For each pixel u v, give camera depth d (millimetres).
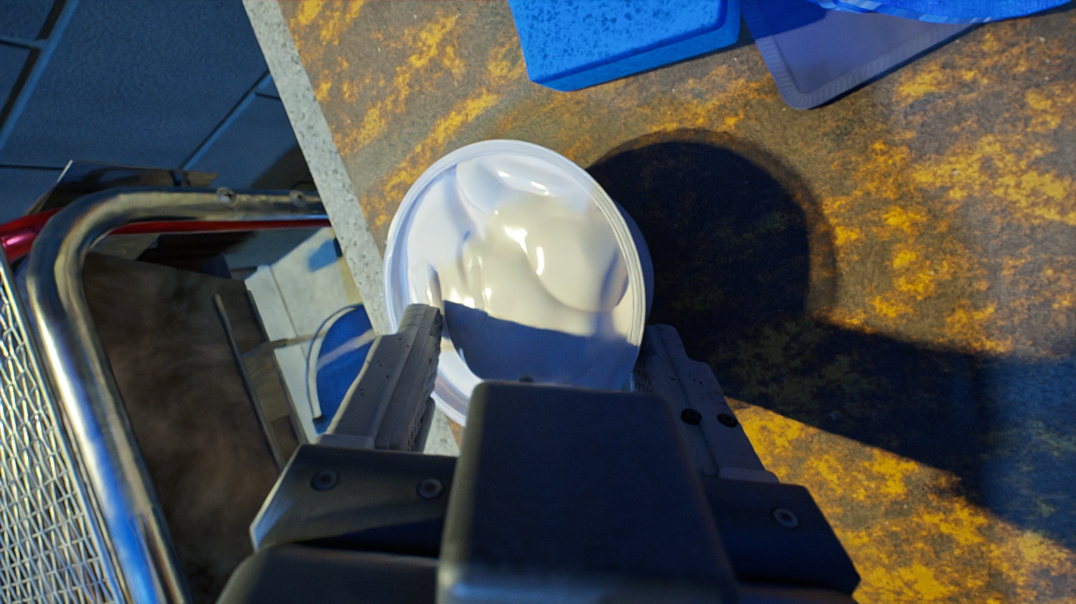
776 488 96
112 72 504
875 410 164
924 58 146
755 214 173
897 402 161
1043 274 140
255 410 344
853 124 156
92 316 266
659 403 80
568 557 54
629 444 71
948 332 152
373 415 118
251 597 69
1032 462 147
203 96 589
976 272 147
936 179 149
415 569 75
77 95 514
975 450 153
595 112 195
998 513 152
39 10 416
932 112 147
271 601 69
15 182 598
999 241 144
